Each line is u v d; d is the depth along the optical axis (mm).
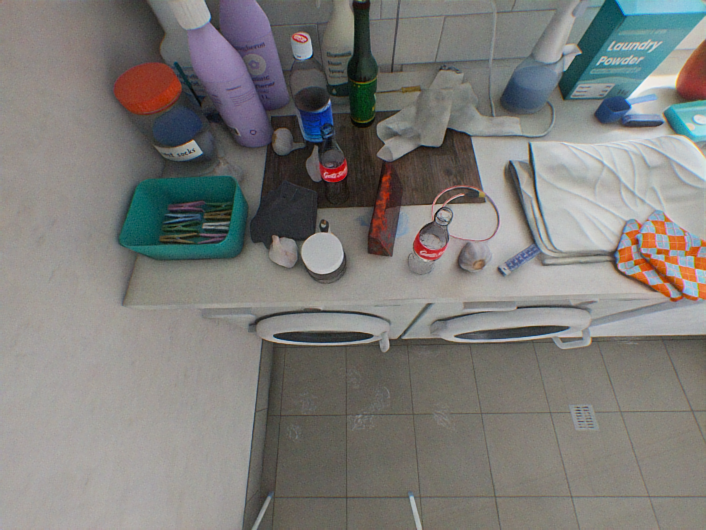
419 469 1158
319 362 1334
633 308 784
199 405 759
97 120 486
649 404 1211
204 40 455
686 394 1220
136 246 479
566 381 1258
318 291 513
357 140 642
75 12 453
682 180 521
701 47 590
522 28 666
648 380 1246
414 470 1158
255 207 589
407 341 1354
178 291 525
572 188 539
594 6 630
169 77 486
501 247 531
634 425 1184
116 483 502
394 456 1179
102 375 481
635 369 1265
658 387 1234
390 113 670
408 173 601
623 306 758
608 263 510
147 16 610
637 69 597
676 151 532
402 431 1212
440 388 1270
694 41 698
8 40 364
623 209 529
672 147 536
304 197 535
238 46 560
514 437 1187
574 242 510
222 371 887
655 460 1136
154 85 480
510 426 1202
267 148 645
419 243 426
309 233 537
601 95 652
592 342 1316
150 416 586
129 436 532
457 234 545
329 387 1290
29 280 380
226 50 473
